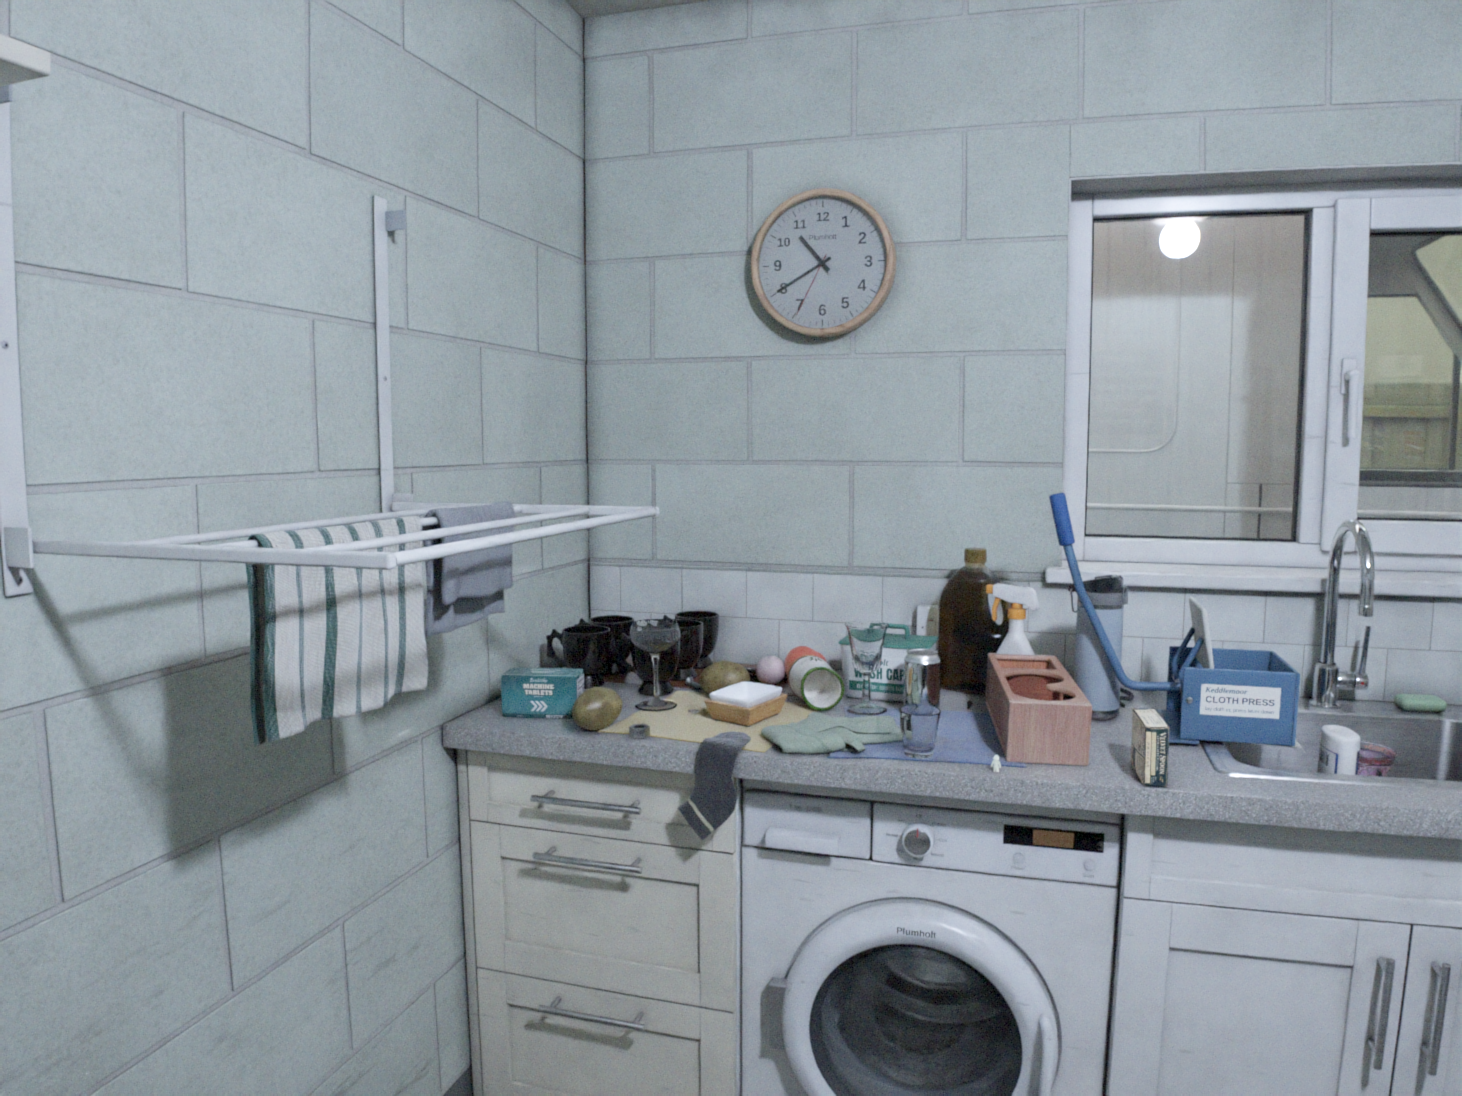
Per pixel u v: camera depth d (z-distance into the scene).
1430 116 1.706
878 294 1.981
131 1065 1.094
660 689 1.905
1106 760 1.505
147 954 1.116
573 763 1.682
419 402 1.620
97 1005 1.048
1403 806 1.286
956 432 2.010
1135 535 2.065
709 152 2.101
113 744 1.071
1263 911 1.387
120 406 1.070
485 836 1.748
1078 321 2.027
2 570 0.941
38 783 0.983
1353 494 1.890
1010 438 1.980
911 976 1.995
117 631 1.074
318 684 1.038
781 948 1.638
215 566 1.212
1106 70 1.858
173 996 1.152
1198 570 1.916
